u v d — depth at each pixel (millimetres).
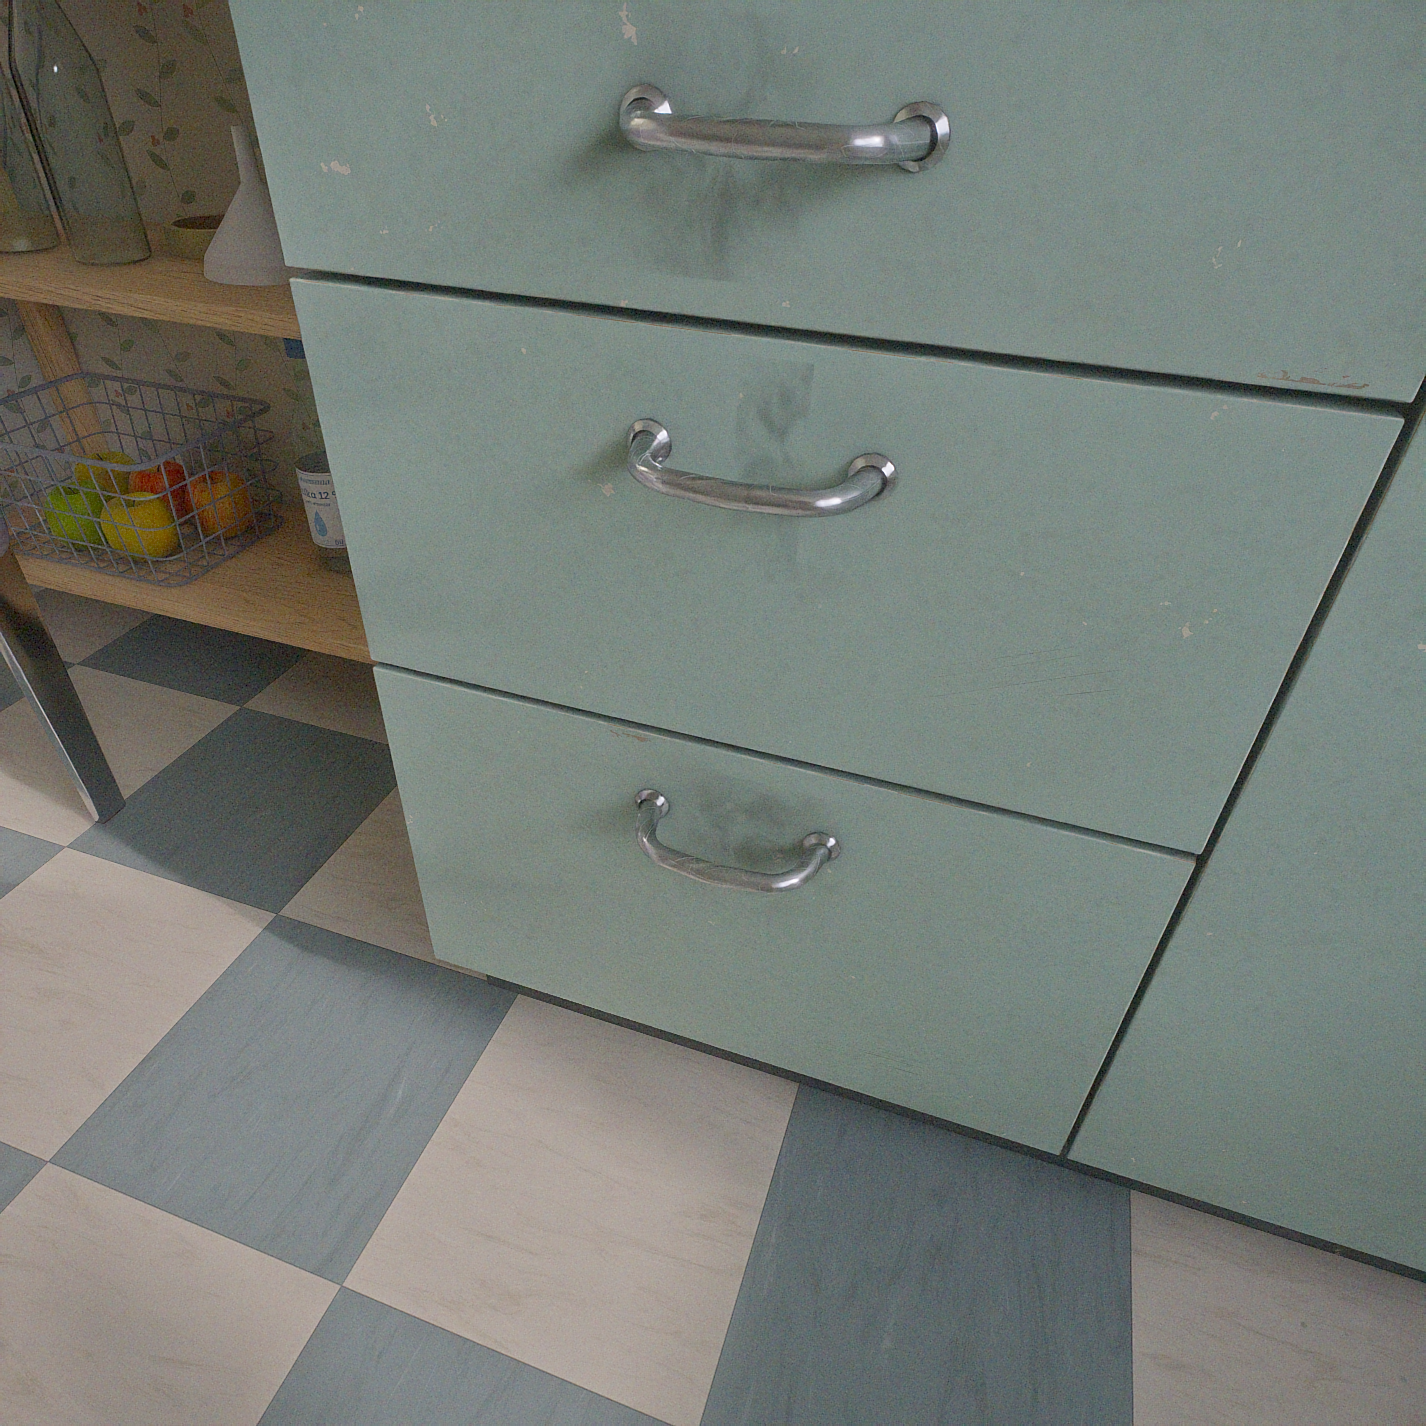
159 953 850
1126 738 431
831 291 366
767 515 427
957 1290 646
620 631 491
